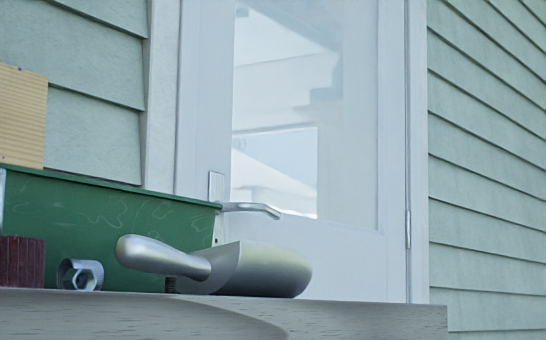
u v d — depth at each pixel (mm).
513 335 2808
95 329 414
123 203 718
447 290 2364
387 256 2036
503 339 2719
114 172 1277
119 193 714
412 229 2136
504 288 2735
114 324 426
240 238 1537
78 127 1230
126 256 543
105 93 1272
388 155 2078
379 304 673
